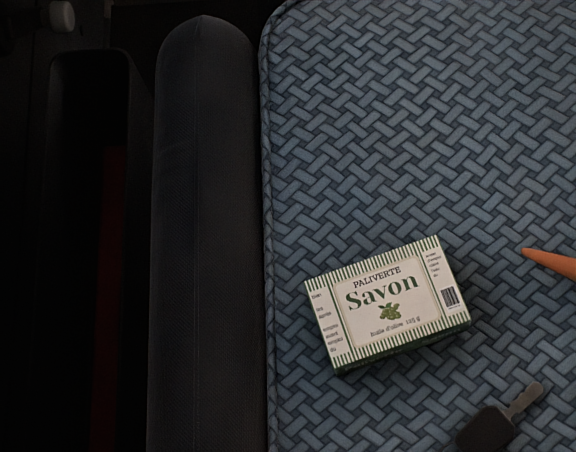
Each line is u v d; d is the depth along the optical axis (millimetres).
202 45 652
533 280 607
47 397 879
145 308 938
